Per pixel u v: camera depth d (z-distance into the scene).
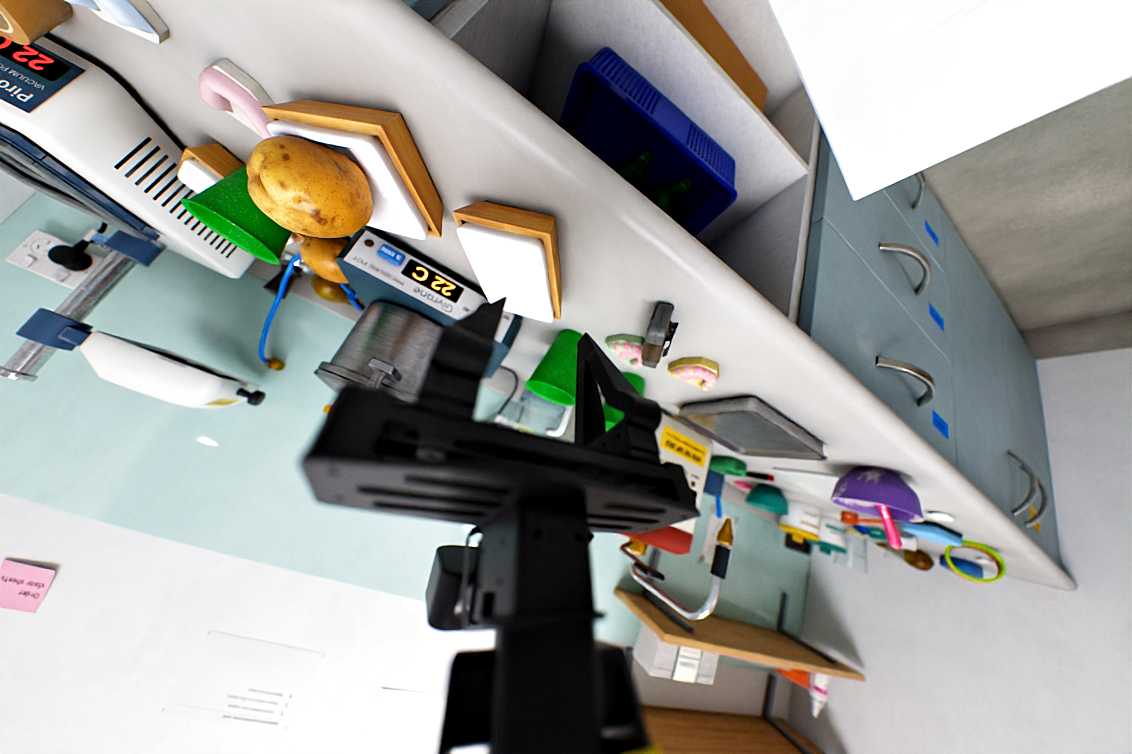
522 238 0.233
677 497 0.123
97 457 0.477
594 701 0.069
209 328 0.559
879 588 0.990
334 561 0.591
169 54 0.231
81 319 0.400
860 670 0.942
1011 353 0.753
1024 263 0.779
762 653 0.743
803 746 0.879
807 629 1.110
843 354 0.362
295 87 0.222
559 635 0.075
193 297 0.555
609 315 0.357
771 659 0.745
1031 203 0.667
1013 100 0.149
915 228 0.552
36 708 0.413
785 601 1.087
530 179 0.226
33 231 0.475
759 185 0.477
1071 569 0.693
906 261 0.504
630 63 0.399
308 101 0.222
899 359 0.432
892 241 0.489
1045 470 0.754
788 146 0.422
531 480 0.080
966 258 0.687
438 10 0.219
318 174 0.207
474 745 0.068
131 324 0.515
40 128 0.238
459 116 0.200
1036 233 0.712
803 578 1.166
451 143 0.221
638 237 0.239
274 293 0.553
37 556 0.438
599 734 0.065
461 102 0.191
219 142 0.319
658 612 0.753
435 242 0.350
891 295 0.453
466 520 0.114
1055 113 0.536
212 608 0.514
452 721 0.069
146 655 0.472
